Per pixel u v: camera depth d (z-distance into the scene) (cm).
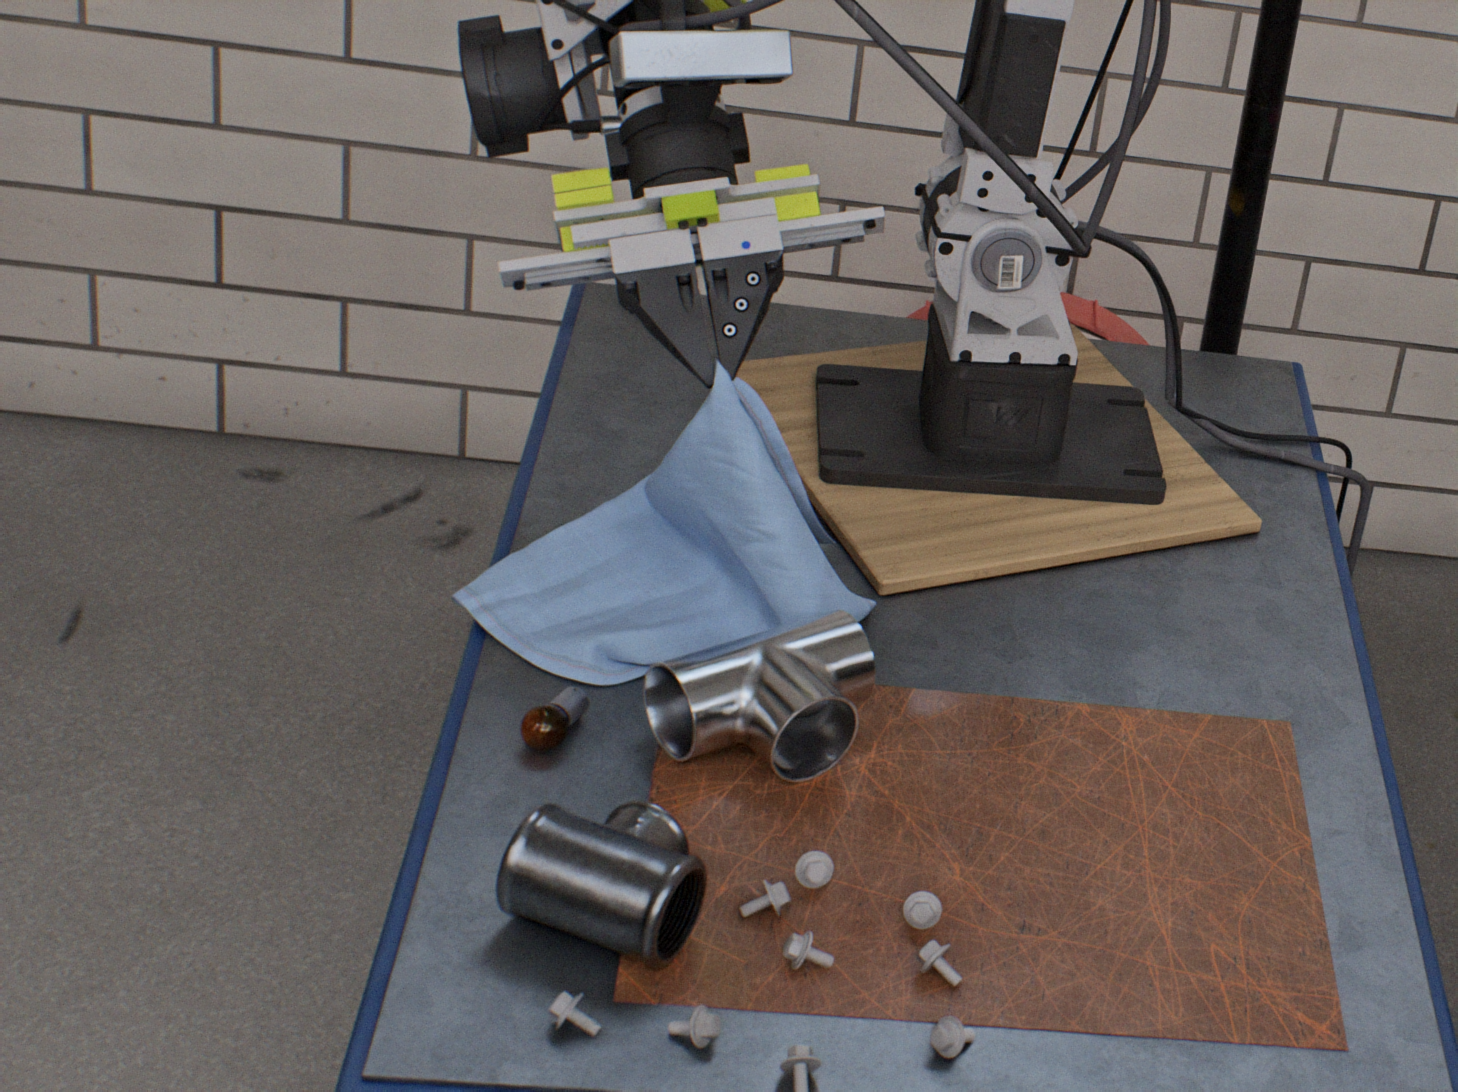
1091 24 246.5
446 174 247.8
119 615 231.3
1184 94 251.0
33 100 240.3
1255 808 134.6
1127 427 163.0
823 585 138.7
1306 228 259.4
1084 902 125.7
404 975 113.4
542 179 249.0
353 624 236.2
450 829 122.2
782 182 138.8
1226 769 137.1
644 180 137.7
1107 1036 118.0
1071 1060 116.2
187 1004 192.6
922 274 257.9
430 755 222.2
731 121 141.0
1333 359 267.2
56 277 249.2
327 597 239.1
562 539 143.3
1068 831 130.2
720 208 137.5
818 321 172.1
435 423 260.9
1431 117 254.7
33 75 239.1
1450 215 260.3
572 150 247.8
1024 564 149.7
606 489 149.9
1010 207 148.4
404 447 261.9
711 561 143.4
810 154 250.4
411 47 241.2
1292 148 254.9
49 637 226.9
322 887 205.9
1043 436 156.1
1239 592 152.5
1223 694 143.1
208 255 249.6
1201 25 247.6
